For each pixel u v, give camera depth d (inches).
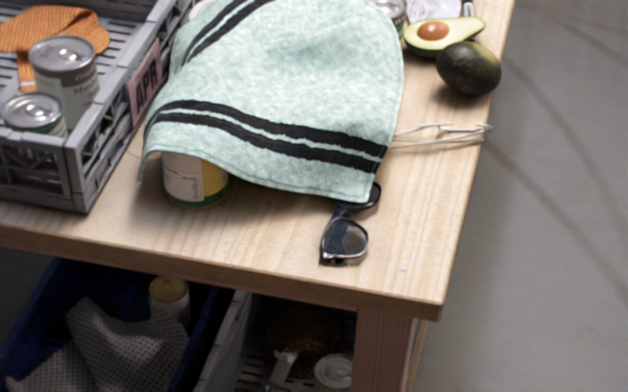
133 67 52.71
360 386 55.26
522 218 98.54
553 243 96.41
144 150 49.31
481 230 97.29
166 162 50.05
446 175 53.84
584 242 96.61
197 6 60.32
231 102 50.23
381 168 54.06
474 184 101.56
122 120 53.20
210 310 75.94
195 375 75.60
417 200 52.51
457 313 90.31
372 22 55.48
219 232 50.58
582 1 123.86
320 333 77.89
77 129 48.50
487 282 92.87
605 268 94.45
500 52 61.30
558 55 116.37
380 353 52.83
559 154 104.95
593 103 110.70
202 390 68.48
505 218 98.47
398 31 57.24
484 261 94.61
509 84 112.52
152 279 82.57
